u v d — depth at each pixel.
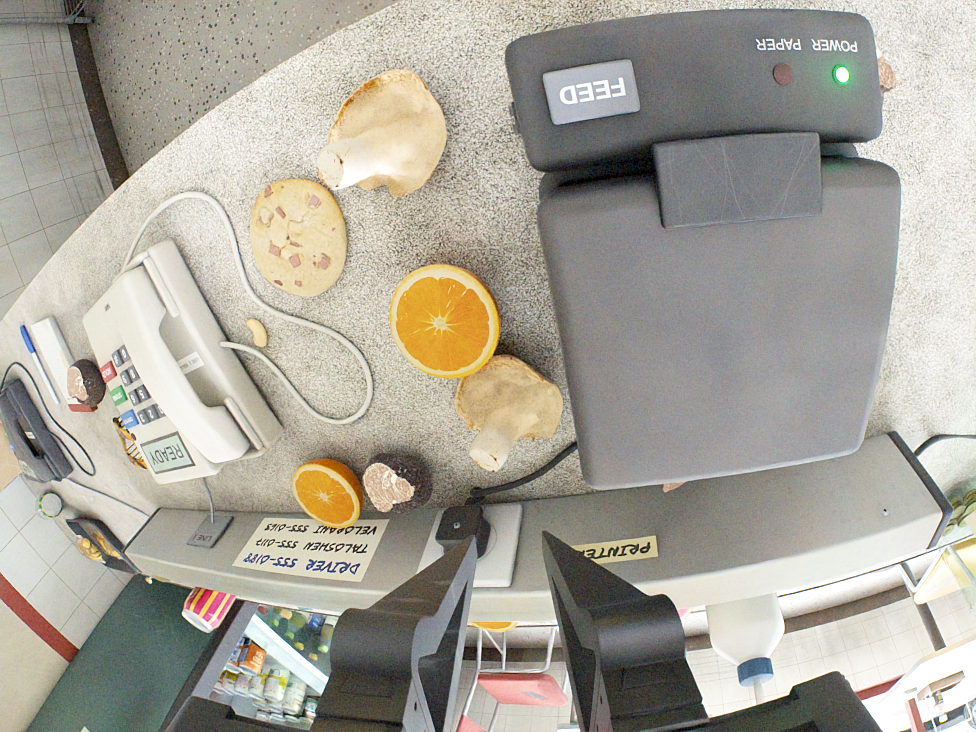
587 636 0.089
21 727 0.486
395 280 0.310
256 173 0.284
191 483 0.502
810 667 1.646
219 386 0.346
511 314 0.308
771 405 0.161
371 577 0.357
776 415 0.162
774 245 0.131
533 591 0.303
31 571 0.739
